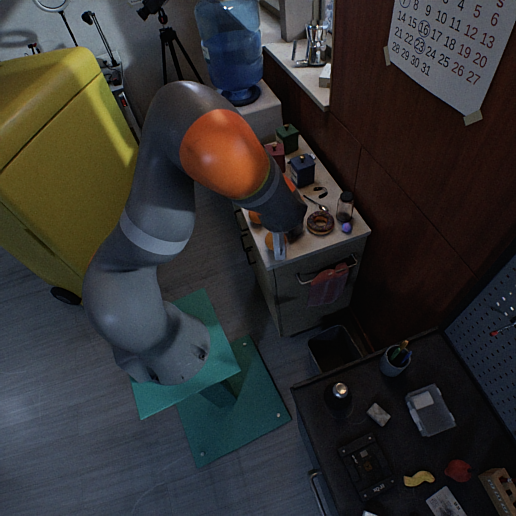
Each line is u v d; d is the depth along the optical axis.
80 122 1.399
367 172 1.105
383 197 1.059
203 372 0.957
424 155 0.790
